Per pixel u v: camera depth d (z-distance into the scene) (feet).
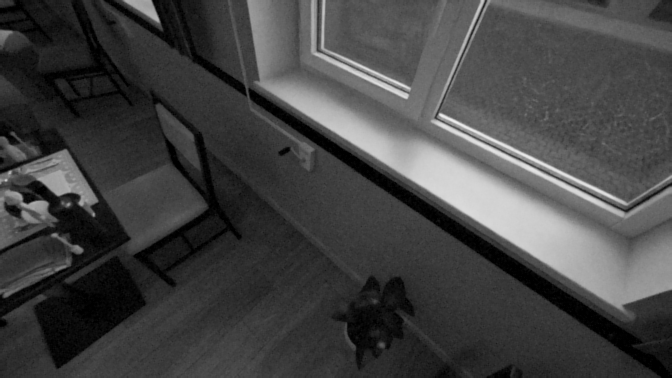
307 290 4.957
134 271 4.989
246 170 6.121
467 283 2.941
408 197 2.771
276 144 4.313
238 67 3.796
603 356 2.247
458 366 4.114
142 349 4.199
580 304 2.093
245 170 6.172
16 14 12.432
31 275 2.401
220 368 4.101
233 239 5.548
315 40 3.505
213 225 5.736
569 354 2.492
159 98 3.886
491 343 3.249
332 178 3.692
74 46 7.520
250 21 3.038
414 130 3.120
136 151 7.054
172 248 5.335
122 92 7.905
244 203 6.167
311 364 4.208
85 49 7.447
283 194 5.334
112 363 4.059
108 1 6.150
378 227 3.569
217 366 4.116
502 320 2.878
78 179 3.256
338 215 4.182
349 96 3.524
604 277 2.038
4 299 2.354
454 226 2.548
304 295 4.895
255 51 3.298
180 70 5.497
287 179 4.784
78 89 8.758
